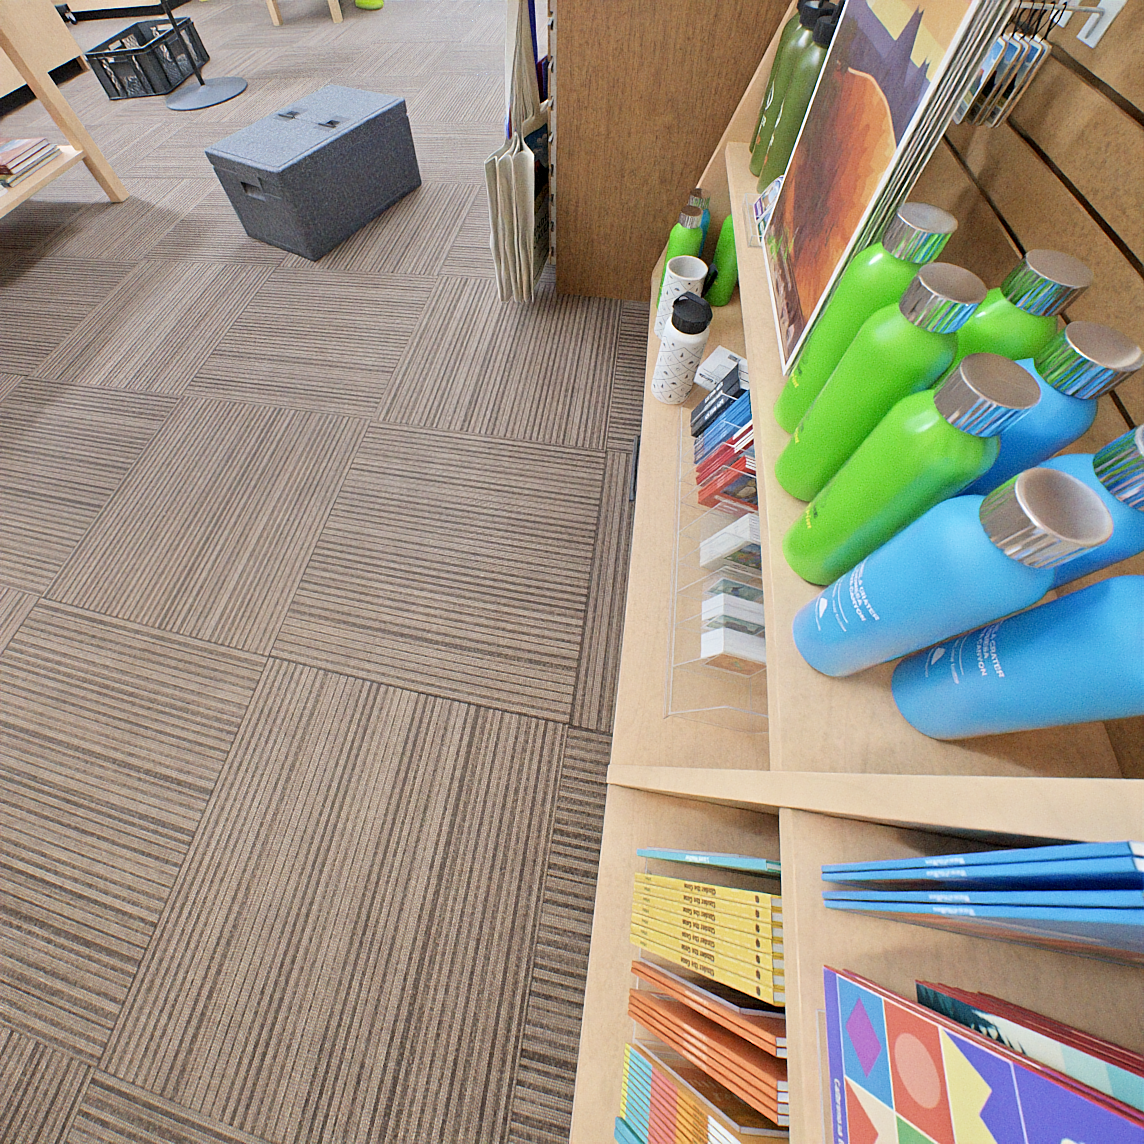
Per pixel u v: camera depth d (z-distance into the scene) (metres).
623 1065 0.533
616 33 0.938
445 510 1.109
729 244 1.104
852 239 0.451
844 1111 0.268
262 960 0.691
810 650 0.425
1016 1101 0.199
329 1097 0.609
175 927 0.715
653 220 1.250
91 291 1.666
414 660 0.932
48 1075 0.624
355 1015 0.655
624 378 1.299
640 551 0.896
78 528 1.126
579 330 1.408
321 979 0.678
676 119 1.045
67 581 1.051
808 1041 0.296
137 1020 0.655
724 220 1.097
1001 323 0.364
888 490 0.346
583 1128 0.506
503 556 1.042
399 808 0.798
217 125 2.426
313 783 0.822
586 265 1.403
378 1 3.452
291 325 1.488
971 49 0.318
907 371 0.362
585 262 1.395
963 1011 0.275
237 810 0.802
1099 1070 0.217
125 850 0.773
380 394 1.310
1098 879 0.176
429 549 1.059
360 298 1.541
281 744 0.858
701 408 0.965
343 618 0.983
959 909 0.223
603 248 1.347
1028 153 0.558
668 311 1.112
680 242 1.064
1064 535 0.224
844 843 0.354
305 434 1.249
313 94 1.737
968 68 0.328
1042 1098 0.192
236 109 2.533
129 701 0.906
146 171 2.180
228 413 1.303
